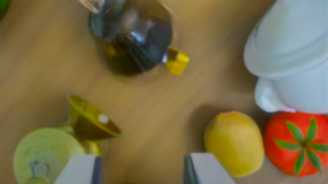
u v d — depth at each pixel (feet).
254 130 1.029
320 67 0.820
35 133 0.926
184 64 1.076
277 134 1.024
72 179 0.327
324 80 0.831
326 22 0.804
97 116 1.092
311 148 1.006
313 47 0.804
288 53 0.846
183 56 1.061
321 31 0.804
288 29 0.857
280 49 0.865
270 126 1.050
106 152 1.172
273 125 1.039
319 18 0.815
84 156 0.369
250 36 1.045
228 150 1.017
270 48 0.893
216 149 1.034
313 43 0.807
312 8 0.834
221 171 0.346
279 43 0.869
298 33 0.835
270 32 0.904
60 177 0.330
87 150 1.041
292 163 1.016
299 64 0.815
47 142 0.908
